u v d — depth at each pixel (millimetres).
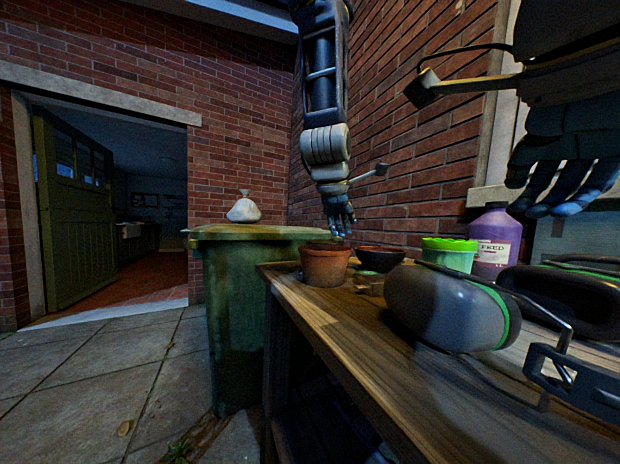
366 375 132
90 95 1205
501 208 398
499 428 99
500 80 119
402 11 724
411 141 686
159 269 2771
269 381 471
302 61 256
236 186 1676
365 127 904
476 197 480
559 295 202
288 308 258
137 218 3885
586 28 82
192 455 576
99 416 683
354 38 982
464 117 538
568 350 168
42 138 1291
